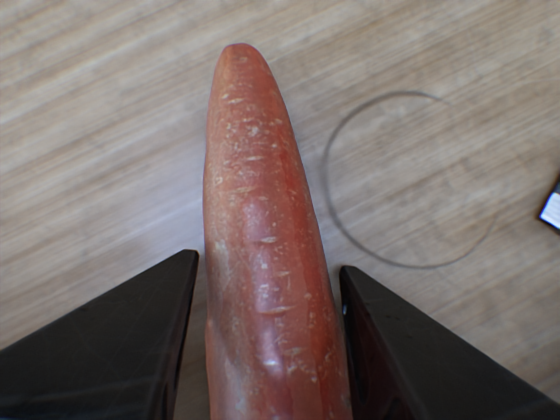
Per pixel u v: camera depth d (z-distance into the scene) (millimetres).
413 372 69
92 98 127
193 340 122
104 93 127
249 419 87
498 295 127
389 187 128
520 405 65
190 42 129
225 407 90
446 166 130
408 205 128
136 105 127
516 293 127
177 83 128
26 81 126
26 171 124
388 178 129
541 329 127
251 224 94
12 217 123
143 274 89
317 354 90
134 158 126
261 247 93
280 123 104
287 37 131
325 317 95
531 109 133
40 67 127
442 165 130
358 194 128
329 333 95
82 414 52
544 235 129
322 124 129
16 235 122
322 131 129
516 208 130
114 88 127
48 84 126
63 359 60
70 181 124
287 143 103
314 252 99
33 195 123
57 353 61
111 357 62
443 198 129
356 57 131
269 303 90
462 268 127
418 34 133
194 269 96
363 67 131
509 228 129
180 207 125
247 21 131
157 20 130
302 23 132
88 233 123
